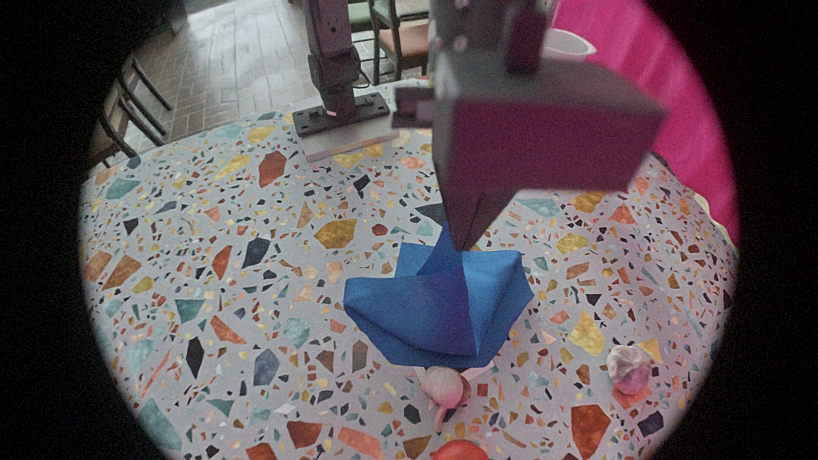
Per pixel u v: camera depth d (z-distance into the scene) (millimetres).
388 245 434
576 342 358
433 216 464
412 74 2322
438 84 100
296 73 2342
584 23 603
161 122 2024
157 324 360
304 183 499
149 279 396
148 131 1623
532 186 91
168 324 361
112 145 1270
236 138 565
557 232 450
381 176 509
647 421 301
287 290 394
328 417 312
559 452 291
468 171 87
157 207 470
